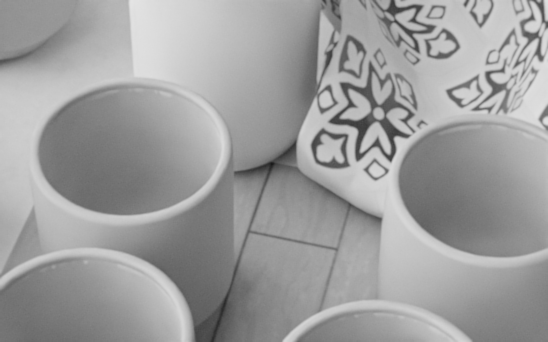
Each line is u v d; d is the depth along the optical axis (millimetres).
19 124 707
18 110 714
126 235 550
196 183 628
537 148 588
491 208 623
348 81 644
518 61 671
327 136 642
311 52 656
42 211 566
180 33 621
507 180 609
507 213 622
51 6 713
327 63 713
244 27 615
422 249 546
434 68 708
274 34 624
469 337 567
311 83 672
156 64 644
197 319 602
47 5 710
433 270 548
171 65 637
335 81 640
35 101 718
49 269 536
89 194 633
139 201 646
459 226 633
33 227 662
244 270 648
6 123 708
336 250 656
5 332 540
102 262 537
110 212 644
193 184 630
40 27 716
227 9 607
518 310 555
